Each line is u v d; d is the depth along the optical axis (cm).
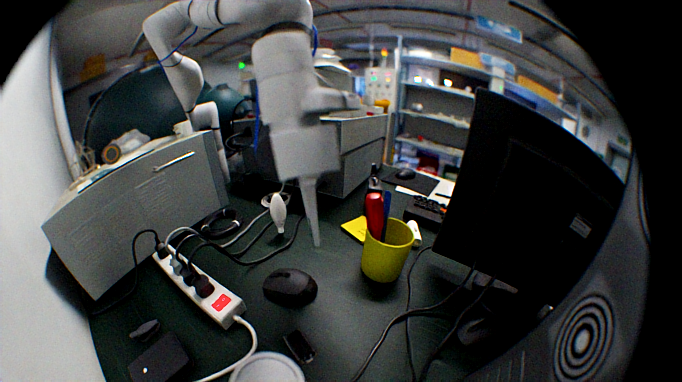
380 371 24.8
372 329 30.0
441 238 33.6
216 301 31.9
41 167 29.1
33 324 10.3
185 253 45.7
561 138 9.3
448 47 202.6
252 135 60.4
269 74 16.3
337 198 61.8
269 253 44.3
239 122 59.9
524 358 10.4
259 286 37.6
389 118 220.9
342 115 46.3
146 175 36.0
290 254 43.8
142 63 177.1
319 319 32.0
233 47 403.4
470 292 32.8
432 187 67.3
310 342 29.1
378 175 76.3
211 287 32.7
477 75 132.4
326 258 42.4
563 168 10.5
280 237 48.3
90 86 124.7
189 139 41.2
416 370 24.0
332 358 27.0
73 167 112.7
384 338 28.1
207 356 27.1
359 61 511.4
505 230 22.2
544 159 12.4
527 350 10.5
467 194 25.6
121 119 85.7
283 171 19.1
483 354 23.2
